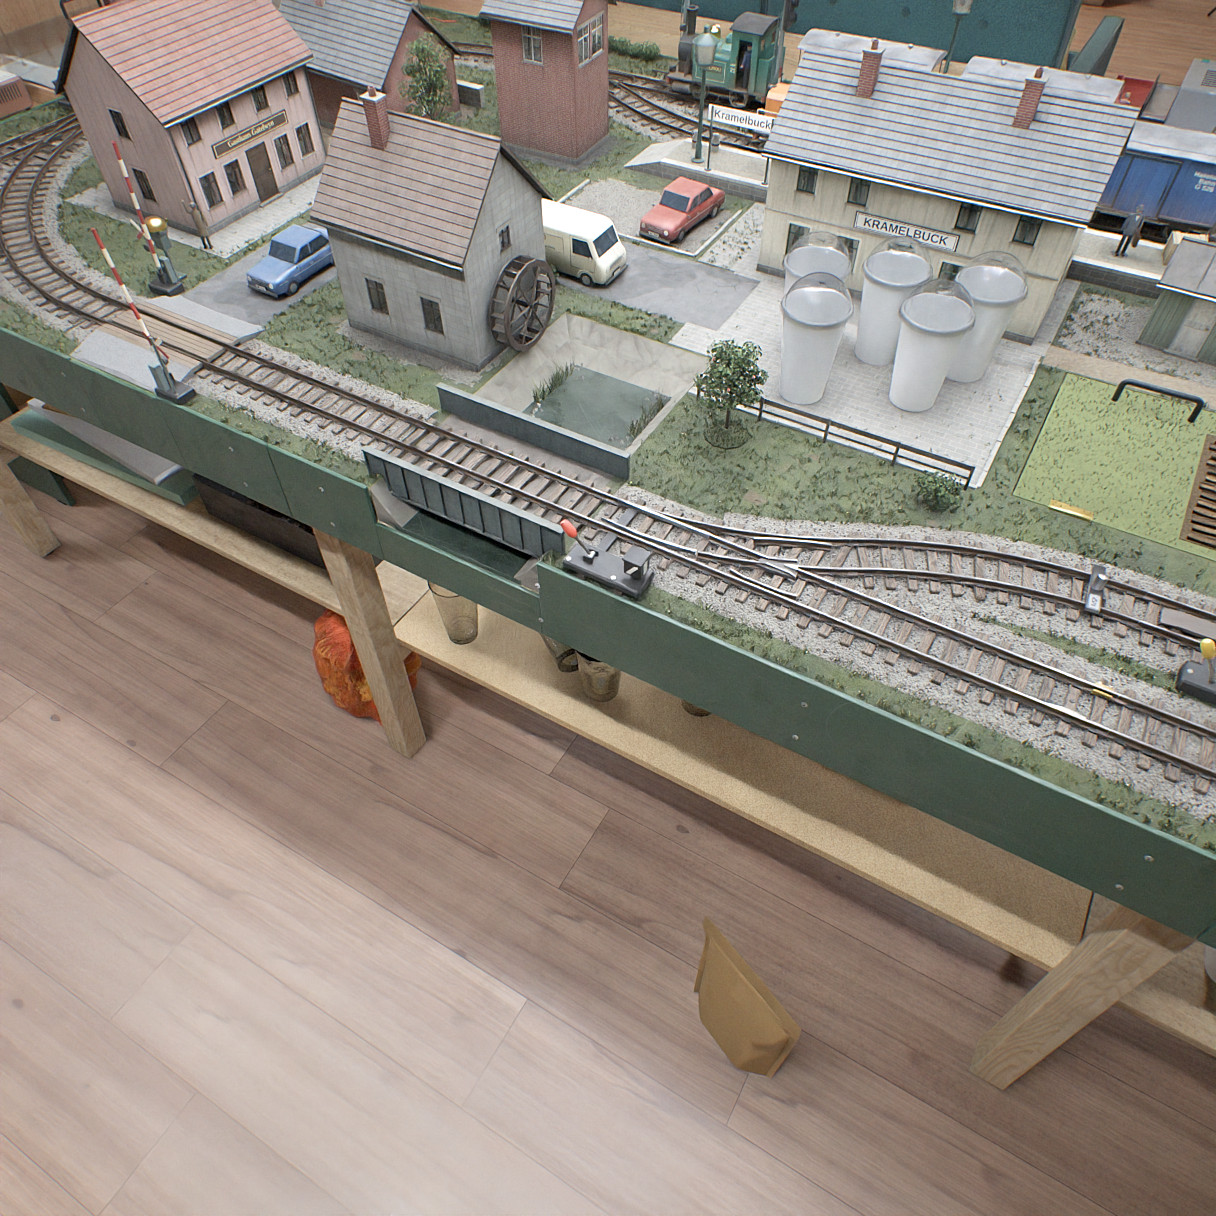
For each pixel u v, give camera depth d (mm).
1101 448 1198
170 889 1701
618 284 1472
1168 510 1120
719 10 2961
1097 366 1311
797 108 1335
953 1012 1548
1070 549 1078
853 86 1312
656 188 1693
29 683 2013
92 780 1853
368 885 1701
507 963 1605
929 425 1231
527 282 1344
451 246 1181
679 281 1475
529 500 1129
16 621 2130
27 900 1691
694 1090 1472
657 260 1520
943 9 2635
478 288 1244
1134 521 1108
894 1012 1548
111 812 1806
